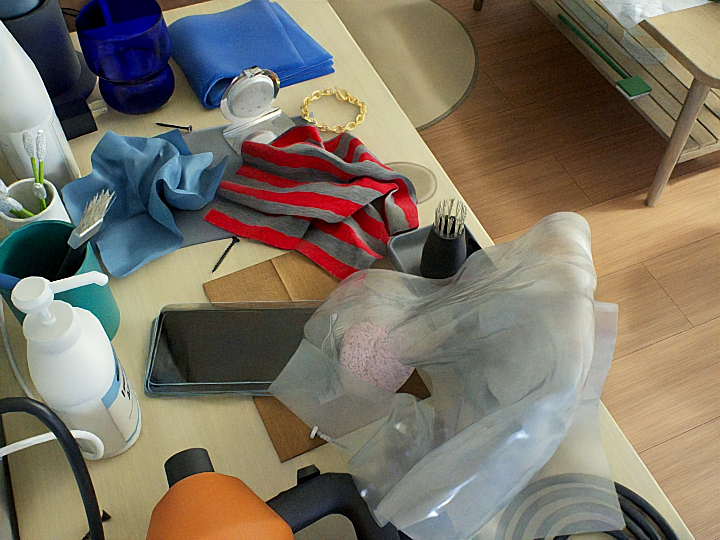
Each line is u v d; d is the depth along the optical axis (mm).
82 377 462
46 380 459
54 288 428
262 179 704
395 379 534
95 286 549
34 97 598
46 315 443
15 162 635
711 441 1406
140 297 626
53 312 455
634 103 1757
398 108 776
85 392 463
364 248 635
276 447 542
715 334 1554
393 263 643
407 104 1979
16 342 597
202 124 758
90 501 380
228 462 538
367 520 464
